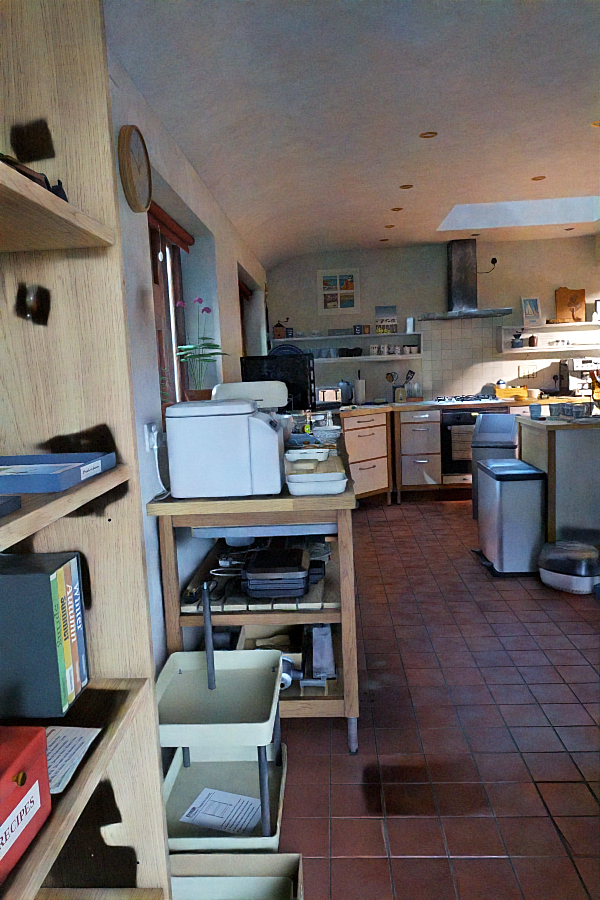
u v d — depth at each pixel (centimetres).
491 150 352.0
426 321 644.3
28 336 98.3
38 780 69.8
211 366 363.8
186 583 257.8
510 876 167.2
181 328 354.2
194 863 163.7
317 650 235.4
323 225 521.2
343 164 364.2
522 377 645.5
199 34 205.4
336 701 219.5
